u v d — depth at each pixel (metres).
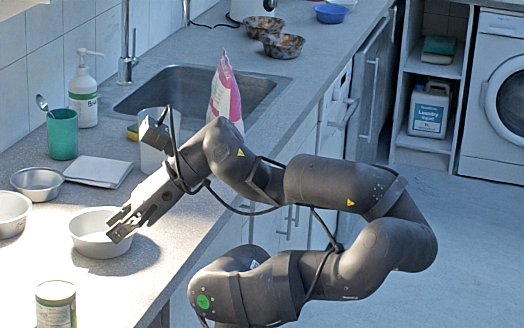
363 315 3.455
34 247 1.961
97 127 2.569
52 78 2.599
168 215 2.124
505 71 4.290
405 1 4.822
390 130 5.118
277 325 1.556
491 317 3.472
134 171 2.325
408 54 4.621
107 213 2.028
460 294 3.614
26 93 2.473
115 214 1.853
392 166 4.686
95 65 2.849
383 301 3.548
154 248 1.986
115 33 2.947
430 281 3.695
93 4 2.763
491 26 4.265
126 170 2.300
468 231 4.092
